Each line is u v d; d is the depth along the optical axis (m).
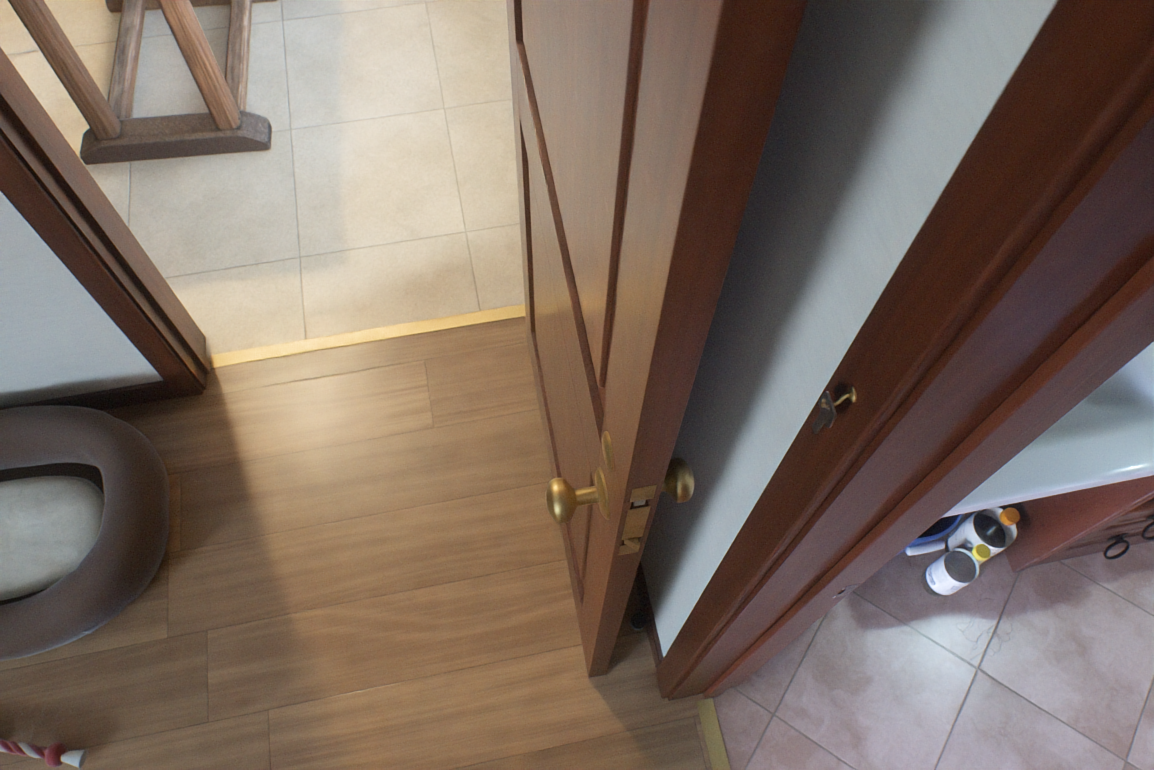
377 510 2.080
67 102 2.626
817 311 0.731
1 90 1.393
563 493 1.029
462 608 1.982
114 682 1.897
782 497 0.858
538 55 1.088
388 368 2.249
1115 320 0.504
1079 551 1.998
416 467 2.130
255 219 2.449
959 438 0.680
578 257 1.000
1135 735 1.889
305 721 1.869
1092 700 1.920
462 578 2.012
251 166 2.532
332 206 2.474
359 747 1.849
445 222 2.457
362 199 2.487
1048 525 1.878
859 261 0.638
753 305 0.892
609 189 0.727
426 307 2.332
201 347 2.231
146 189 2.488
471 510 2.085
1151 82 0.346
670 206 0.503
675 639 1.600
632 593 2.004
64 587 1.838
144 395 2.156
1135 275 0.480
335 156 2.554
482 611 1.980
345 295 2.344
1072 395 0.644
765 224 0.818
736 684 1.888
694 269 0.536
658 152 0.512
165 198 2.475
